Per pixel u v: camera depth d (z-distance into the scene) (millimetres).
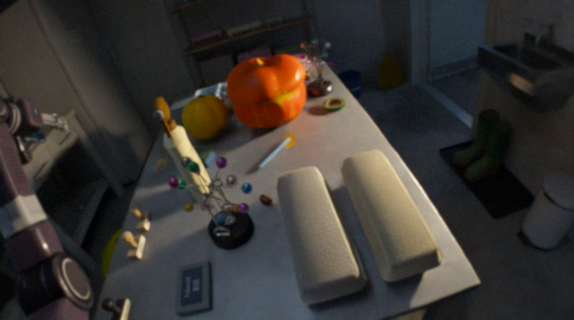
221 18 2371
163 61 2537
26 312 273
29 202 334
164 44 2436
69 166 2255
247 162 791
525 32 1129
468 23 2425
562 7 847
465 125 2070
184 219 670
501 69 1074
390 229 441
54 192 2144
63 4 1691
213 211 670
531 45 1081
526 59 1113
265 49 2407
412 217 447
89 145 2059
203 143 930
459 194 1588
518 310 982
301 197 544
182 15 2298
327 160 720
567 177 1008
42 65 1669
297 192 557
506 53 1169
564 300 915
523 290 1040
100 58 2186
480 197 1520
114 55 2407
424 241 407
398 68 2669
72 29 1804
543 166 1277
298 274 428
